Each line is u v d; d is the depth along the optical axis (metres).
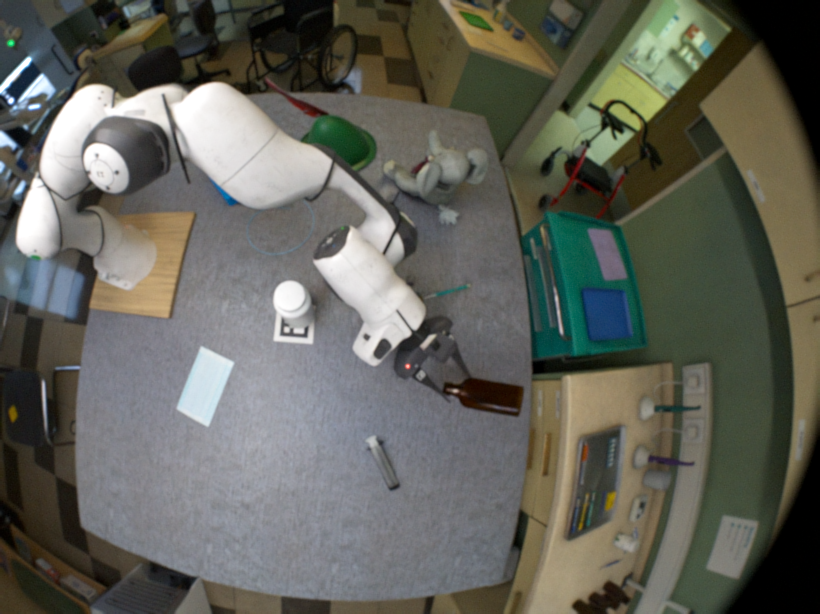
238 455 0.579
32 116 1.181
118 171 0.231
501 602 0.730
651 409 0.509
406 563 0.502
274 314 0.668
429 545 0.515
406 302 0.388
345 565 0.503
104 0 1.000
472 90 1.319
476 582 0.471
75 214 0.396
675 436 0.459
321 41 1.643
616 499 0.469
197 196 0.759
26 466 1.194
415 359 0.430
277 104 0.868
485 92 1.308
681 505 0.306
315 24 1.597
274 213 0.740
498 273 0.701
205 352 0.639
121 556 1.094
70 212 0.379
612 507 0.463
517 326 0.662
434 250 0.715
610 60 1.292
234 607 1.052
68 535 1.079
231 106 0.253
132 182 0.251
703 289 0.428
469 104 1.429
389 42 2.390
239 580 0.481
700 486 0.266
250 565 0.497
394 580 0.487
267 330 0.657
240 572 0.489
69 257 1.660
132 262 0.614
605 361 0.907
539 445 0.684
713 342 0.375
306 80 2.126
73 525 1.114
